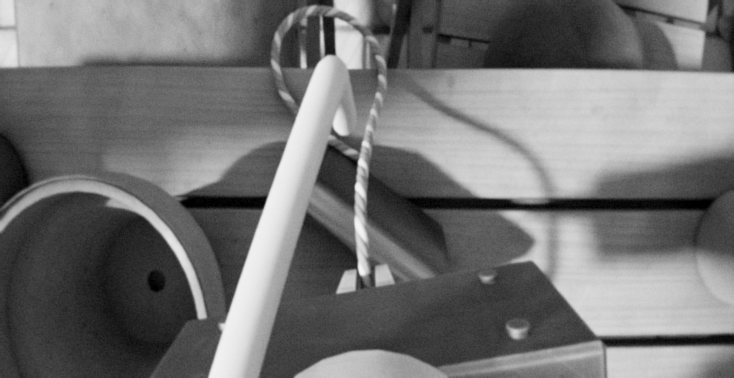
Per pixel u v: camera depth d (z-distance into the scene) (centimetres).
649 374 41.9
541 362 12.9
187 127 39.9
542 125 40.4
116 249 39.5
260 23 63.3
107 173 30.3
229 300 40.9
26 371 32.0
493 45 66.0
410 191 40.6
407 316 15.8
